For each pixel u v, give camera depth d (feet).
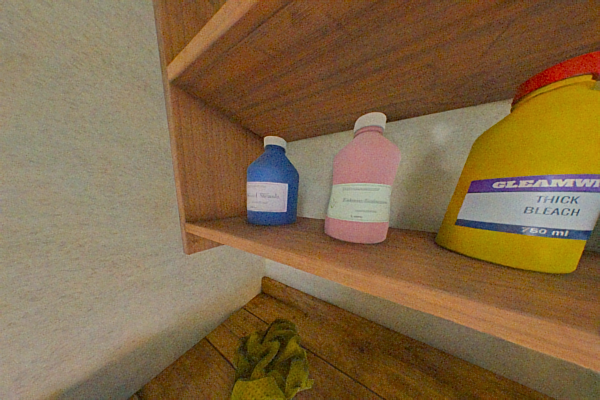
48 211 0.412
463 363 0.702
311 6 0.304
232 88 0.546
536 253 0.288
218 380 0.705
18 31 0.345
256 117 0.736
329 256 0.330
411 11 0.304
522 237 0.298
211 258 0.883
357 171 0.407
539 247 0.286
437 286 0.228
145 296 0.634
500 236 0.319
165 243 0.667
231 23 0.341
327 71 0.455
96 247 0.496
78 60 0.416
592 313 0.183
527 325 0.176
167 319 0.724
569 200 0.264
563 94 0.281
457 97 0.536
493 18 0.309
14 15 0.339
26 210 0.386
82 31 0.414
